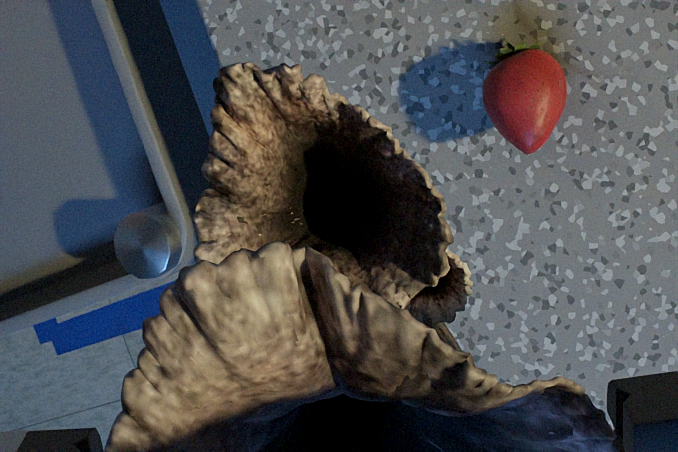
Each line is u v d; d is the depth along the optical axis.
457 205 0.345
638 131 0.319
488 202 0.341
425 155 0.345
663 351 0.328
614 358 0.334
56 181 0.464
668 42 0.310
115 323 1.527
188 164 0.430
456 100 0.338
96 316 1.538
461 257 0.347
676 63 0.310
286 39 0.356
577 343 0.338
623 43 0.315
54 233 0.470
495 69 0.312
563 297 0.337
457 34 0.334
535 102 0.305
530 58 0.308
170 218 0.419
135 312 1.510
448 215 0.346
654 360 0.329
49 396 1.601
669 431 0.144
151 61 0.429
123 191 0.452
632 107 0.318
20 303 0.484
